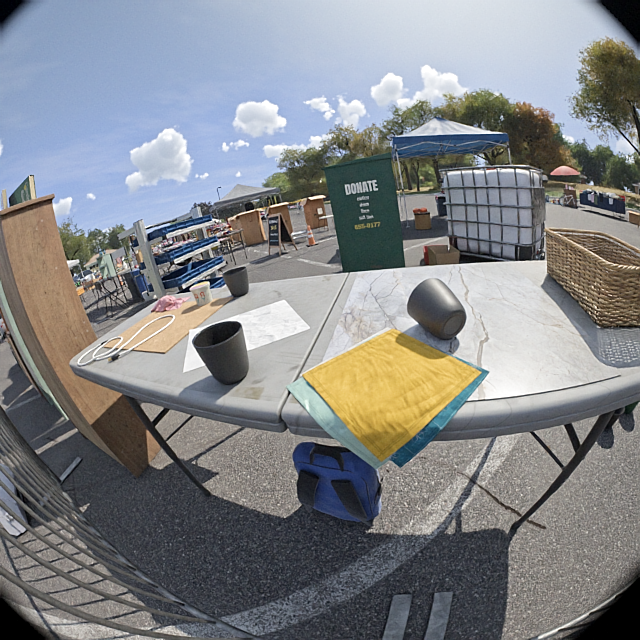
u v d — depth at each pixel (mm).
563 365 249
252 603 441
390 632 288
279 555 622
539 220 2104
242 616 388
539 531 397
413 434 263
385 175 2362
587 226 3861
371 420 287
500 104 16784
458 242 2922
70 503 606
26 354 1147
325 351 449
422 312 395
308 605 432
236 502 850
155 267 1603
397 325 472
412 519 661
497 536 472
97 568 422
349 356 409
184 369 479
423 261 3236
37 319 624
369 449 278
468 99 21190
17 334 1081
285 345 496
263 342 523
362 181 2459
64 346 741
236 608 417
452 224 2877
